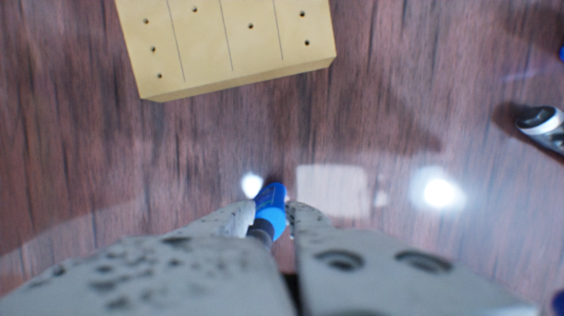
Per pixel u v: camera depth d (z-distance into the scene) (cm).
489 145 17.7
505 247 18.7
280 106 18.2
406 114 17.7
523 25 16.4
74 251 21.1
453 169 18.1
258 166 19.0
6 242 21.4
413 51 17.1
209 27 15.2
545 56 16.6
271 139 18.6
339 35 17.2
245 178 19.2
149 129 19.1
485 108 17.3
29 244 21.2
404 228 19.0
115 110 19.0
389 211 18.9
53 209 20.6
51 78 18.9
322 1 14.6
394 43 17.1
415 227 18.9
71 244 21.0
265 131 18.5
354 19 17.0
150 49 15.6
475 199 18.3
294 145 18.6
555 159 17.5
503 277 19.1
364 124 18.0
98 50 18.4
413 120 17.7
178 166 19.4
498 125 17.4
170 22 15.3
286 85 17.9
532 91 17.0
